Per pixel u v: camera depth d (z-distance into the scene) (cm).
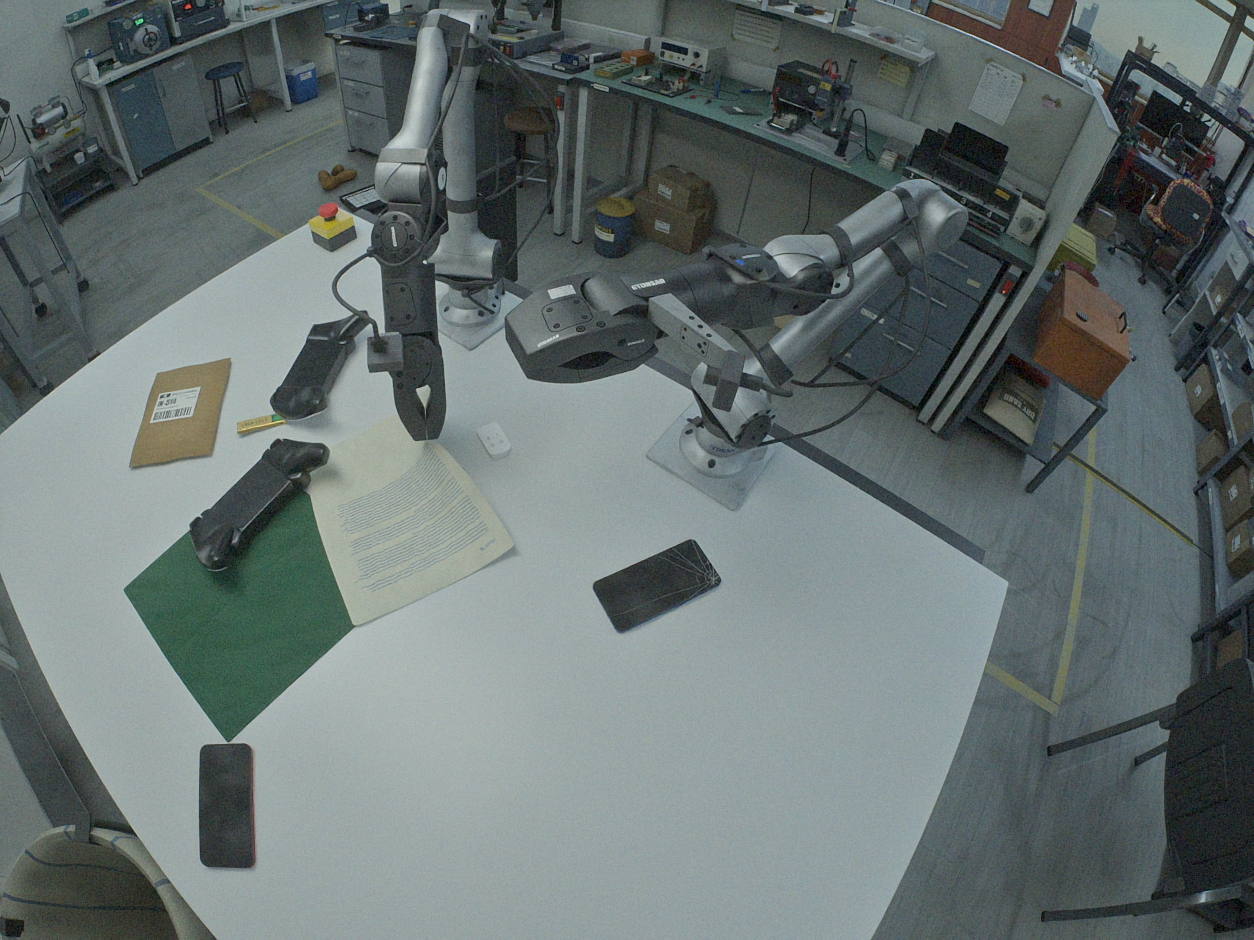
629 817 55.1
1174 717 95.5
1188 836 74.0
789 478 83.3
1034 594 173.0
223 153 329.3
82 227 274.7
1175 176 317.3
